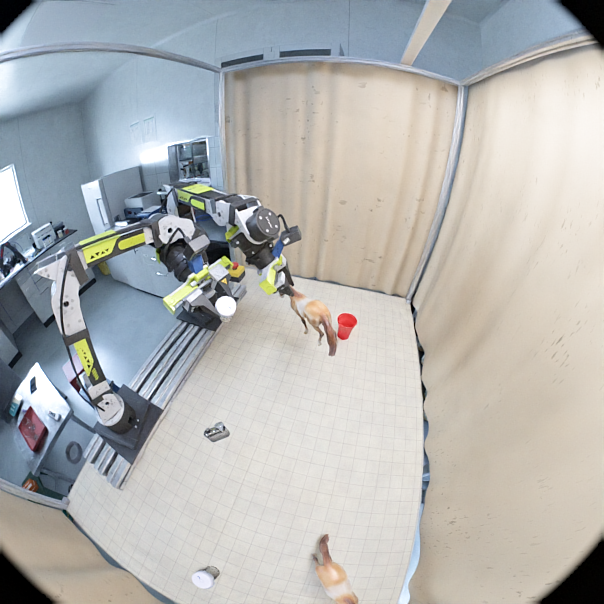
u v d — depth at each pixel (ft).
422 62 2.642
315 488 1.270
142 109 4.849
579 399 0.300
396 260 2.871
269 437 1.613
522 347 0.792
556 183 0.512
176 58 1.091
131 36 2.078
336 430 1.675
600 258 0.277
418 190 2.213
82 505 0.661
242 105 2.112
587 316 0.347
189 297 1.311
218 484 1.238
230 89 1.980
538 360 0.614
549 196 0.593
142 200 5.836
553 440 0.350
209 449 1.468
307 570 0.704
